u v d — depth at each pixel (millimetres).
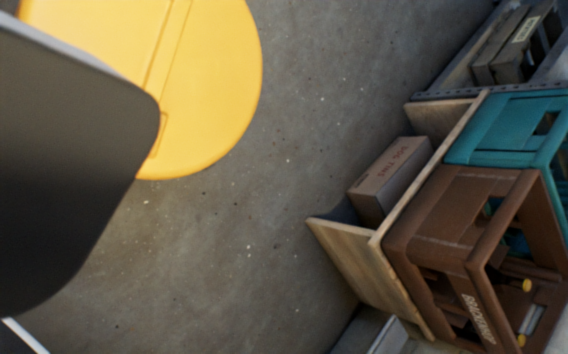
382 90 1541
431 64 1693
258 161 1257
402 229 1119
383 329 1301
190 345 1171
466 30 1814
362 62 1474
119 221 1038
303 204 1367
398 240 1096
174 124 685
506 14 1818
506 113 1261
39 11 567
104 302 1031
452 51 1767
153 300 1102
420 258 1041
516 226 1222
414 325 1394
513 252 1345
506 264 1352
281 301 1343
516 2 1859
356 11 1441
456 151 1247
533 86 1307
